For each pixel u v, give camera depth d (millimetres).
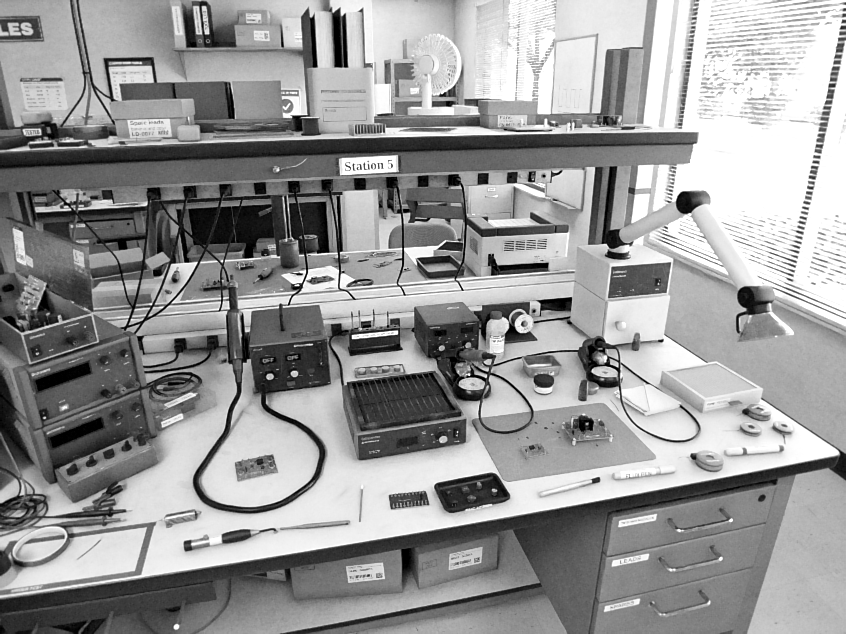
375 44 6907
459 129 1515
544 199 4797
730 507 1211
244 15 3876
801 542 2030
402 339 1721
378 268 2374
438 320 1581
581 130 1491
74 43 3877
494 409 1350
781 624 1715
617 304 1602
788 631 1691
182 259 4010
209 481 1106
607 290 1593
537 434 1249
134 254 2197
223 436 1231
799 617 1736
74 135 1345
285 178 1302
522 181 1698
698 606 1253
